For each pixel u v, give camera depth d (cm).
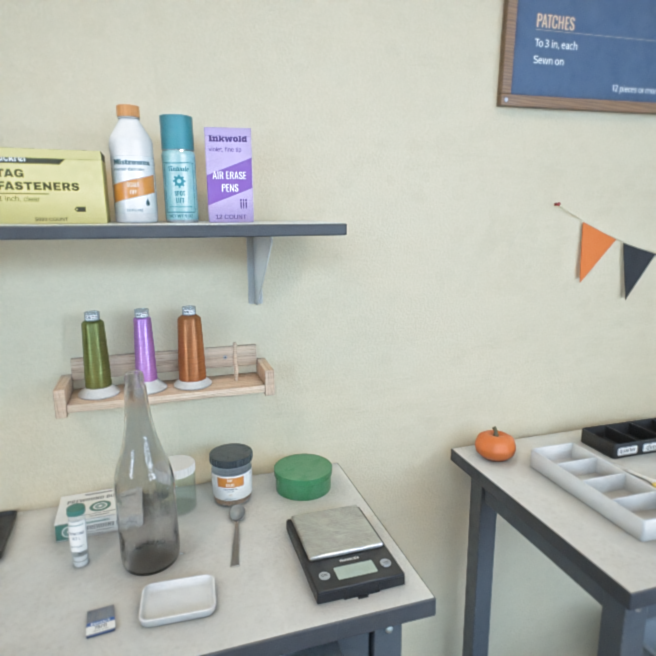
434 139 110.6
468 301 120.9
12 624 73.1
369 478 122.3
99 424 101.6
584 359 134.5
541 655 150.9
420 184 111.6
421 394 122.1
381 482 123.6
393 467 123.7
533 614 146.9
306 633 71.7
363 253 110.9
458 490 130.8
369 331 114.9
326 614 74.2
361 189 108.0
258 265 99.4
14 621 73.6
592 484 103.6
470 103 111.4
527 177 119.0
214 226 81.3
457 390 124.8
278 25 97.1
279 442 113.7
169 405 104.9
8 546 89.6
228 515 97.8
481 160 114.8
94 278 96.2
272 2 96.1
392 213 111.0
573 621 152.1
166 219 88.2
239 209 90.2
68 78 89.0
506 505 105.8
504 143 115.6
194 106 95.5
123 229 77.6
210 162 88.0
